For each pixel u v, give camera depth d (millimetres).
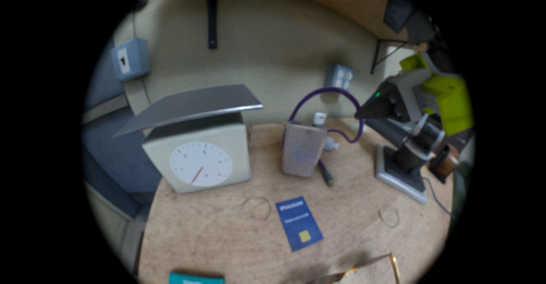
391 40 276
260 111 414
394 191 198
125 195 519
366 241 125
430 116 136
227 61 281
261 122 442
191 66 250
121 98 236
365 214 165
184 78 261
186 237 118
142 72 167
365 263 79
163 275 60
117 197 428
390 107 89
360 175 245
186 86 277
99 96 183
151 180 587
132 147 413
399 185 194
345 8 206
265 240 138
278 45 293
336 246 127
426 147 173
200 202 172
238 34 242
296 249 127
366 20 228
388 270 75
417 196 162
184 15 154
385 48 368
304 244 133
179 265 81
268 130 387
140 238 448
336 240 135
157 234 104
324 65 371
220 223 150
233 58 281
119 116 298
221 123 143
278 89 384
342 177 241
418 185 168
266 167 257
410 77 52
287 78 369
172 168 136
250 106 122
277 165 264
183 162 140
